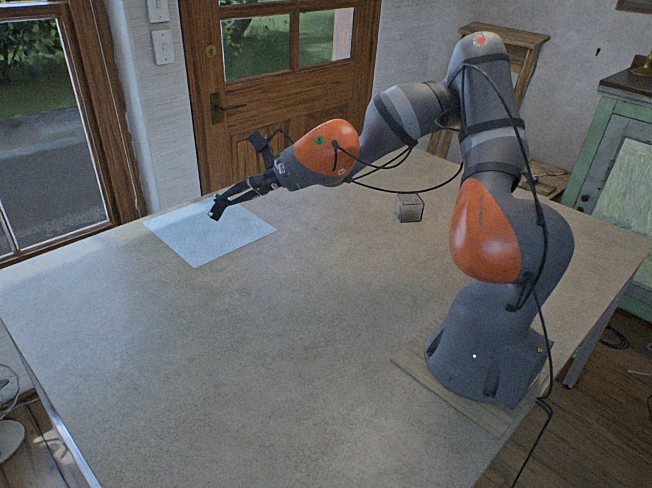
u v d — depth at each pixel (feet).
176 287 4.372
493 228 2.842
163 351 3.732
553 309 4.362
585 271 4.875
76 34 5.265
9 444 5.695
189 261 4.695
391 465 3.037
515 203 2.906
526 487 5.643
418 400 3.460
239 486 2.881
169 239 4.992
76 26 5.196
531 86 8.023
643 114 5.941
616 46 6.924
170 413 3.276
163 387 3.451
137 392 3.405
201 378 3.533
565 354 3.905
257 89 6.755
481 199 2.950
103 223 6.615
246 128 6.932
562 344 3.998
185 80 5.926
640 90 5.804
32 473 5.510
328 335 3.958
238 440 3.131
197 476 2.920
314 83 7.472
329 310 4.211
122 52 5.490
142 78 5.538
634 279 6.792
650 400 6.787
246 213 5.498
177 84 5.875
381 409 3.382
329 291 4.426
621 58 6.934
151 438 3.115
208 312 4.119
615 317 8.221
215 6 5.764
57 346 3.725
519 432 6.256
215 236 5.078
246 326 4.000
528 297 3.105
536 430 6.292
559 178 7.751
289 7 6.529
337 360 3.738
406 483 2.944
